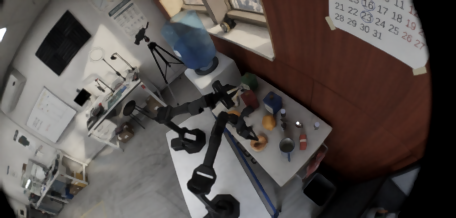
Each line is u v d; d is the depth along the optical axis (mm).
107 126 2119
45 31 1366
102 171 2488
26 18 895
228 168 951
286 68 766
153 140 2353
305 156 661
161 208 1607
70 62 1839
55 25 1412
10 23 601
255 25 1023
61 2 1324
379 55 253
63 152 2388
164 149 2151
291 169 661
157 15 2245
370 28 234
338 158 811
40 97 1699
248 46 921
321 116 747
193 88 2627
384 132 343
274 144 781
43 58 1501
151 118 2613
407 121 216
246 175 872
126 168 2258
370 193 379
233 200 802
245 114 692
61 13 1407
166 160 2023
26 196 1953
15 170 1605
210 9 1160
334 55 427
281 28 582
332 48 416
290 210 1060
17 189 1690
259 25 991
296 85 790
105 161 2615
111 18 1895
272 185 1288
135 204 1776
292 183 1207
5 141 1328
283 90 967
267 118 816
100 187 2259
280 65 797
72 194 2391
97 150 2857
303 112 797
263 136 810
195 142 1114
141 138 2507
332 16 331
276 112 866
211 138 670
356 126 505
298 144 715
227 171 941
